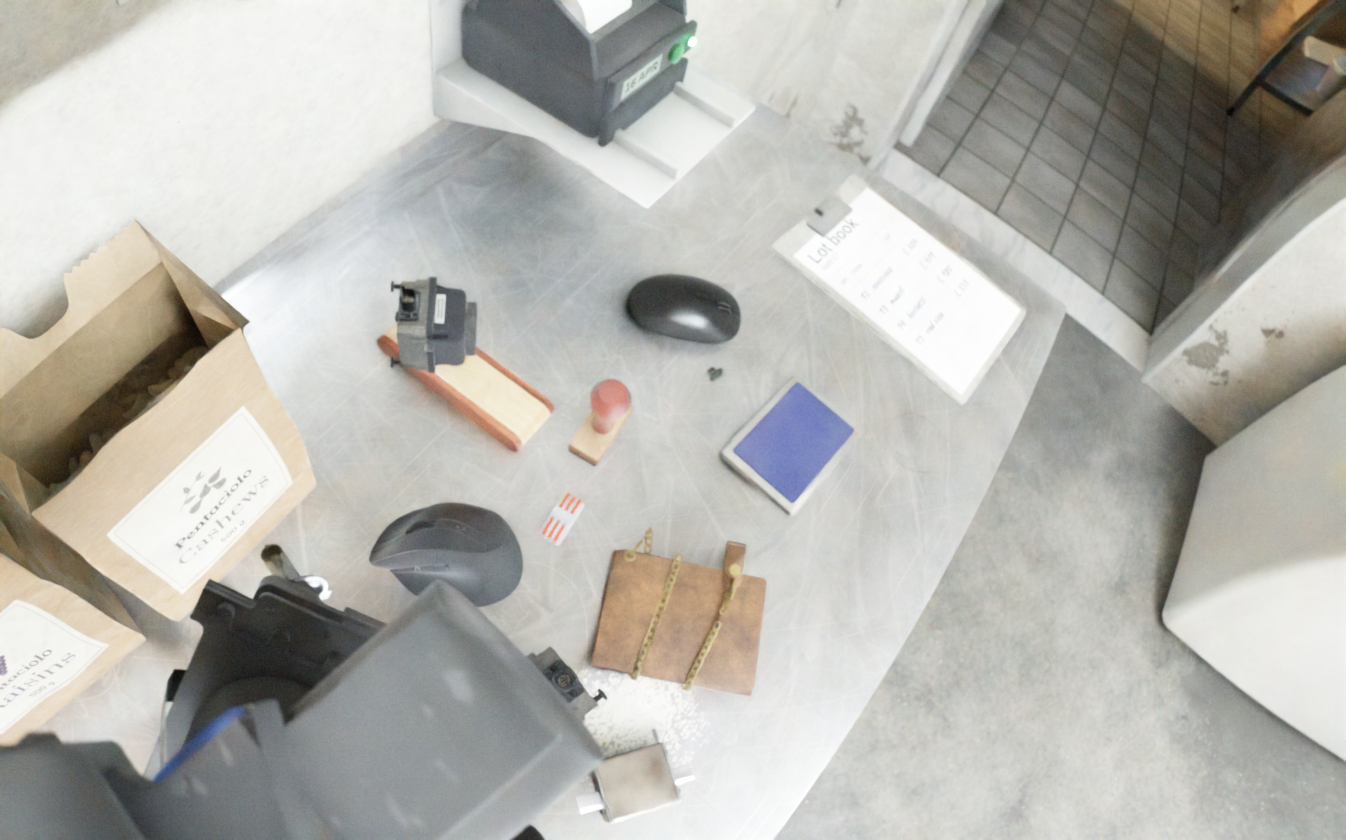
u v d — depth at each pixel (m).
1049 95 2.395
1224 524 1.333
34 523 0.469
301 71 0.563
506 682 0.146
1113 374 1.778
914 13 1.664
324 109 0.609
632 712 0.532
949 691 1.362
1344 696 1.111
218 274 0.629
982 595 1.469
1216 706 1.296
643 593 0.567
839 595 0.582
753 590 0.574
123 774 0.138
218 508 0.499
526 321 0.705
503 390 0.643
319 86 0.588
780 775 0.508
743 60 1.338
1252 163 2.376
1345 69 2.311
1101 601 1.452
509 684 0.147
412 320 0.606
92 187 0.473
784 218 0.785
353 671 0.141
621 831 0.487
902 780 1.271
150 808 0.133
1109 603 1.449
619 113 0.618
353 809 0.131
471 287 0.722
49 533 0.487
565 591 0.579
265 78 0.539
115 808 0.113
